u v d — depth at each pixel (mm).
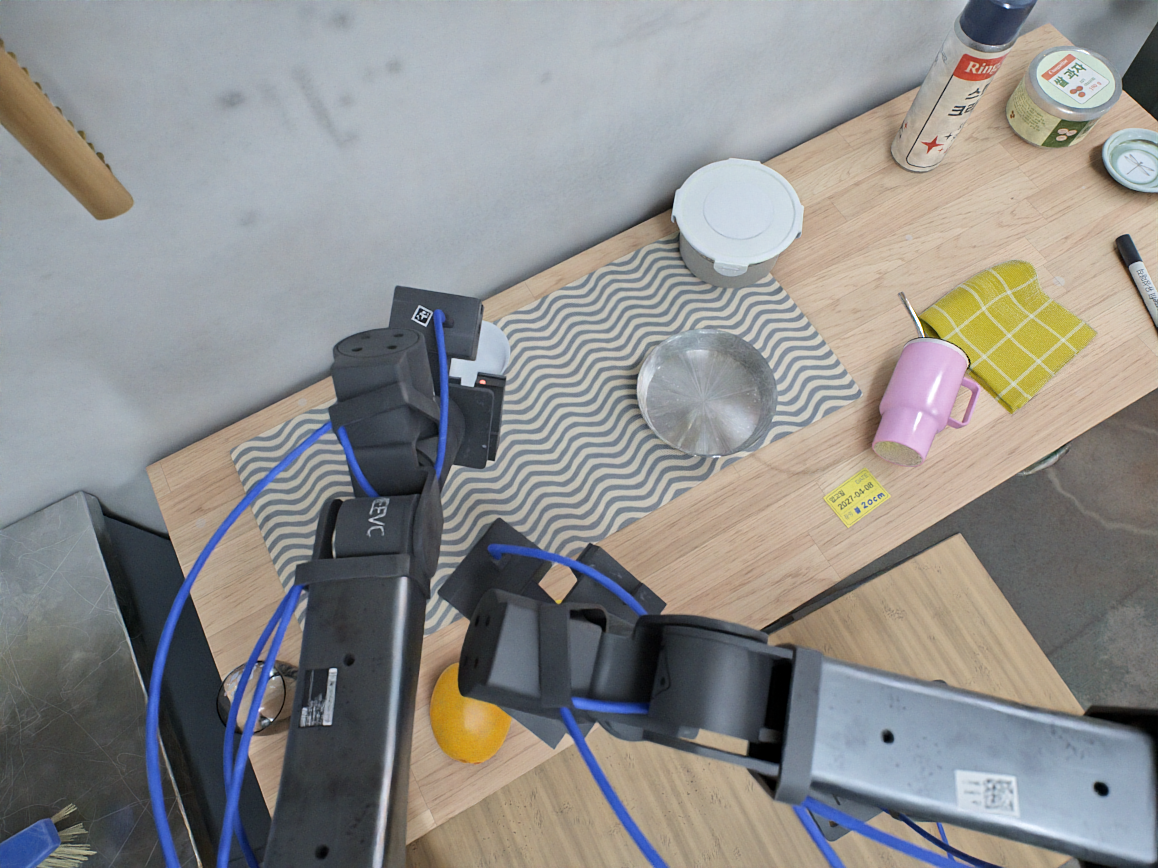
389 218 696
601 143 761
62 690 727
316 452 809
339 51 527
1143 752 320
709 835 715
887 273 873
